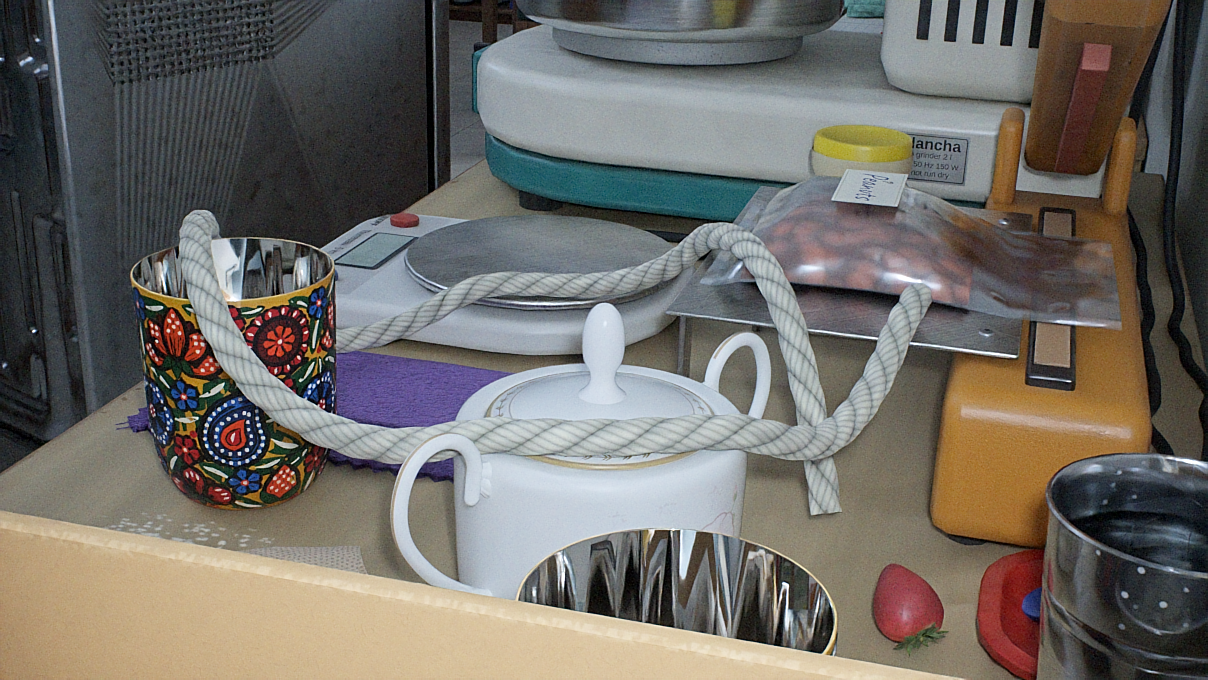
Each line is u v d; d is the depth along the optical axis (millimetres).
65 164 1591
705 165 901
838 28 1941
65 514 572
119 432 641
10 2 1587
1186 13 805
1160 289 858
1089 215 754
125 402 670
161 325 539
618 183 924
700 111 889
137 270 565
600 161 922
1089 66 521
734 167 896
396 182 2005
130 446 629
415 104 1997
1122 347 581
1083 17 494
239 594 251
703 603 388
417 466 441
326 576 247
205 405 546
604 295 727
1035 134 694
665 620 391
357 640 248
